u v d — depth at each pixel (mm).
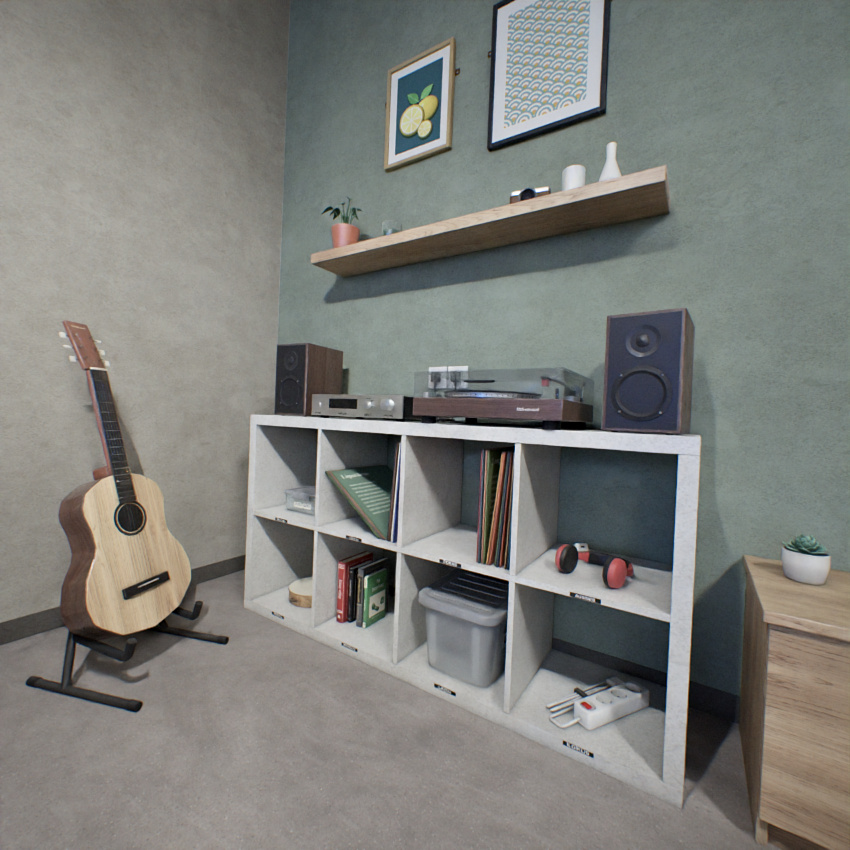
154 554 1352
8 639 1379
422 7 1736
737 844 809
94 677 1226
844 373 1037
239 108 1982
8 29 1322
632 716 1099
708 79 1197
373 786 904
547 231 1394
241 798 863
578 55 1379
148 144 1667
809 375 1073
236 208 1991
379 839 791
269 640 1463
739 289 1153
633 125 1301
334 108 2004
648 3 1282
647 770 928
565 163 1412
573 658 1359
